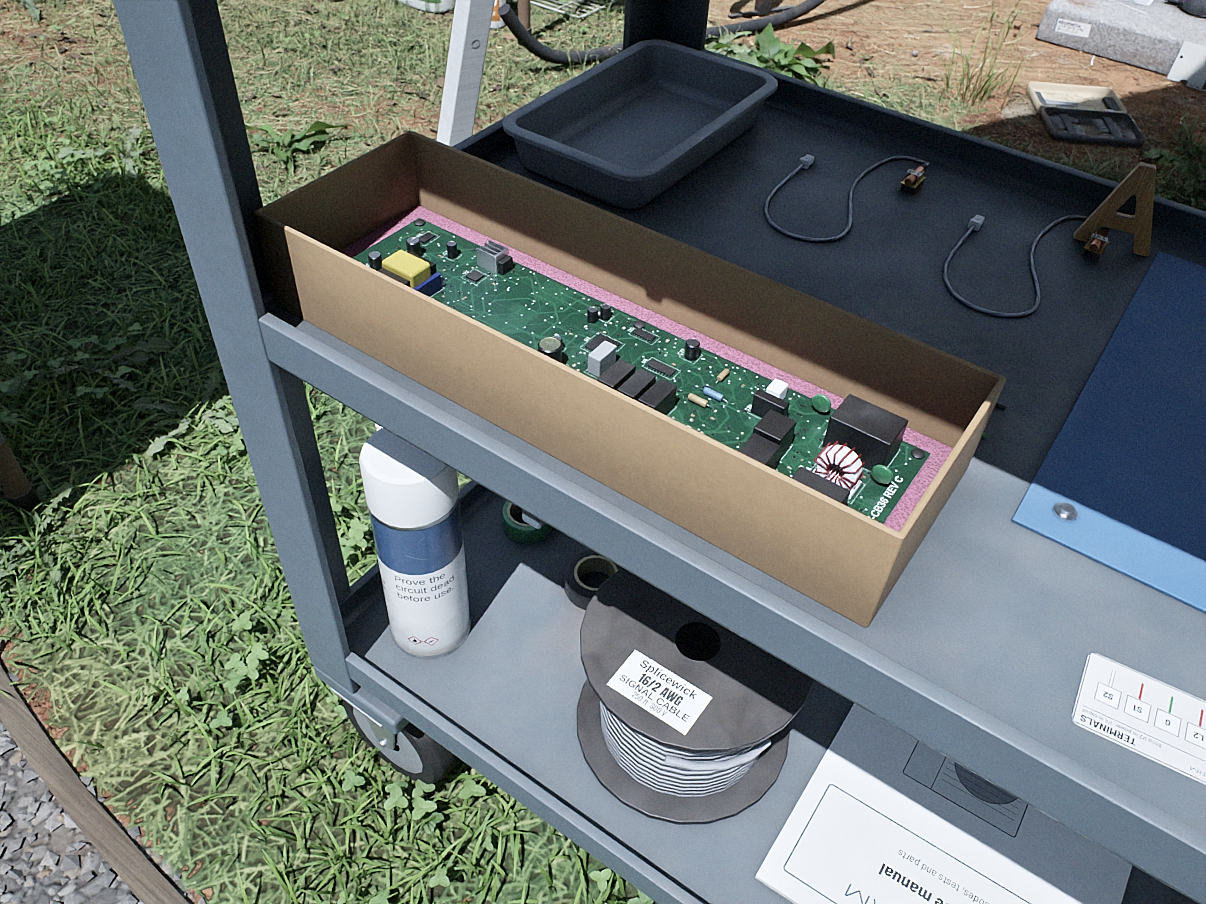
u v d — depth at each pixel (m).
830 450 0.461
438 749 0.856
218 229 0.499
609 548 0.455
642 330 0.549
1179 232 0.666
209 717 0.969
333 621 0.727
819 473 0.469
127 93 1.897
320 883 0.859
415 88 1.965
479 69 0.880
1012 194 0.704
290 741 0.953
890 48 2.213
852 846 0.691
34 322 1.393
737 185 0.696
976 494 0.490
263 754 0.942
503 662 0.792
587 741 0.740
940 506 0.464
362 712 0.810
